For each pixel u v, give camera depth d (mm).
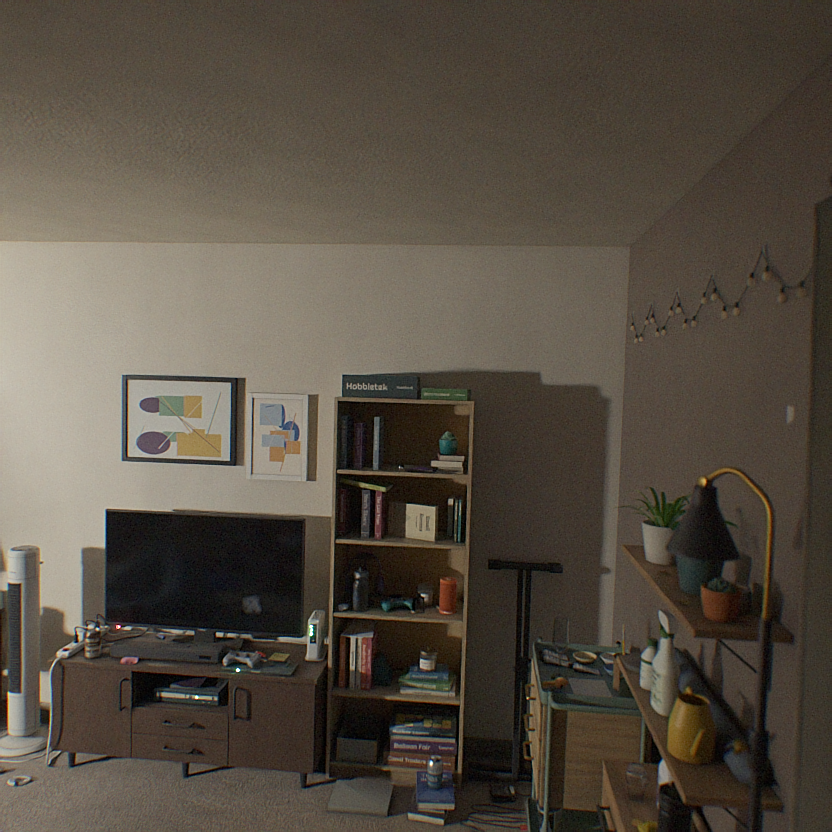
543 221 2767
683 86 1499
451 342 3319
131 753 3102
